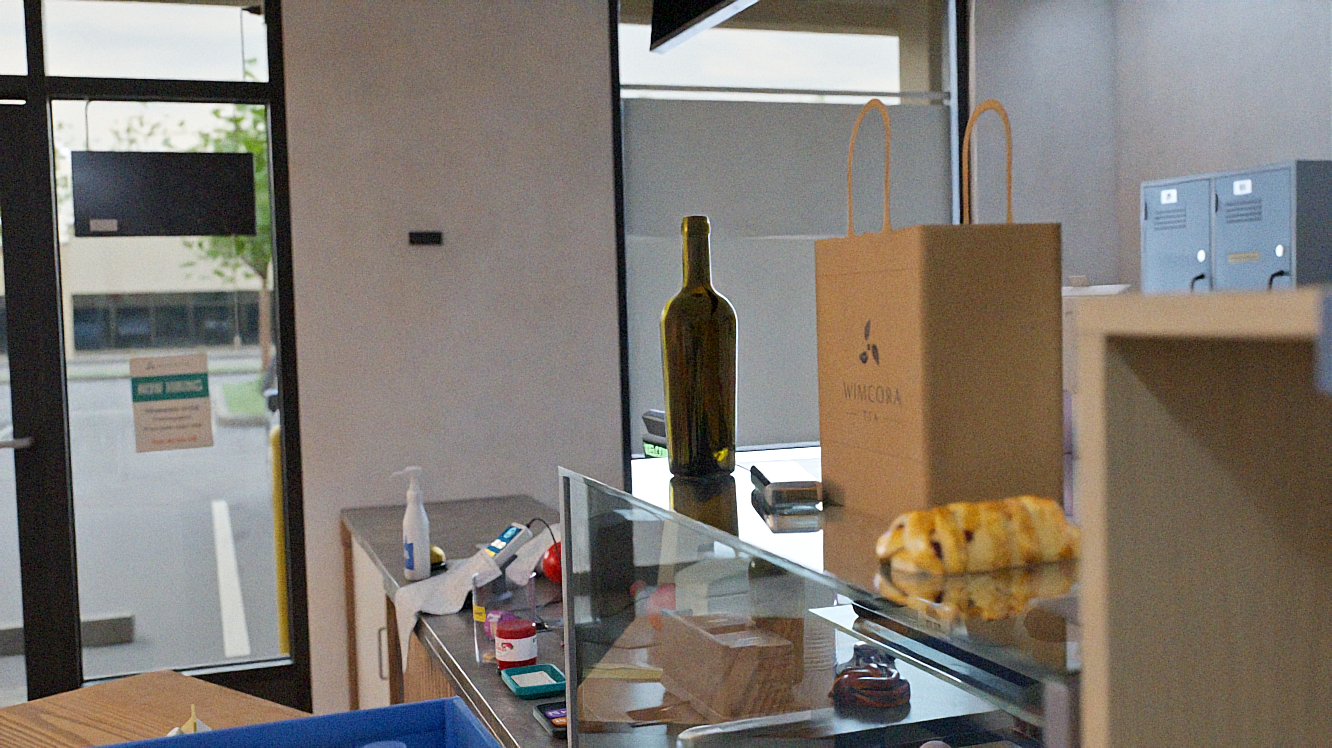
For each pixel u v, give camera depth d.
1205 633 0.635
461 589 2.558
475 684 2.051
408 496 2.879
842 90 4.563
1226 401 0.634
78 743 2.216
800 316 4.543
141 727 2.292
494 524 3.586
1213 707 0.638
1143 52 4.692
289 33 3.861
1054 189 4.772
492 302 4.095
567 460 4.197
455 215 4.046
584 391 4.207
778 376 4.524
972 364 1.073
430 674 2.684
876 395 1.150
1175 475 0.625
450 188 4.037
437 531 3.499
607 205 4.208
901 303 1.098
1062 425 1.090
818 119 4.536
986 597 1.476
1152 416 0.619
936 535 0.913
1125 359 0.613
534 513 3.759
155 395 3.857
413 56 3.984
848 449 1.214
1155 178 4.664
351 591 3.956
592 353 4.211
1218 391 0.632
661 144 4.348
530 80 4.108
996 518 0.928
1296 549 0.652
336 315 3.938
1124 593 0.618
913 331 1.078
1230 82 4.308
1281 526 0.648
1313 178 3.511
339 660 3.982
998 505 0.942
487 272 4.086
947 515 0.921
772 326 4.509
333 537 3.961
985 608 1.473
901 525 0.935
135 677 2.614
